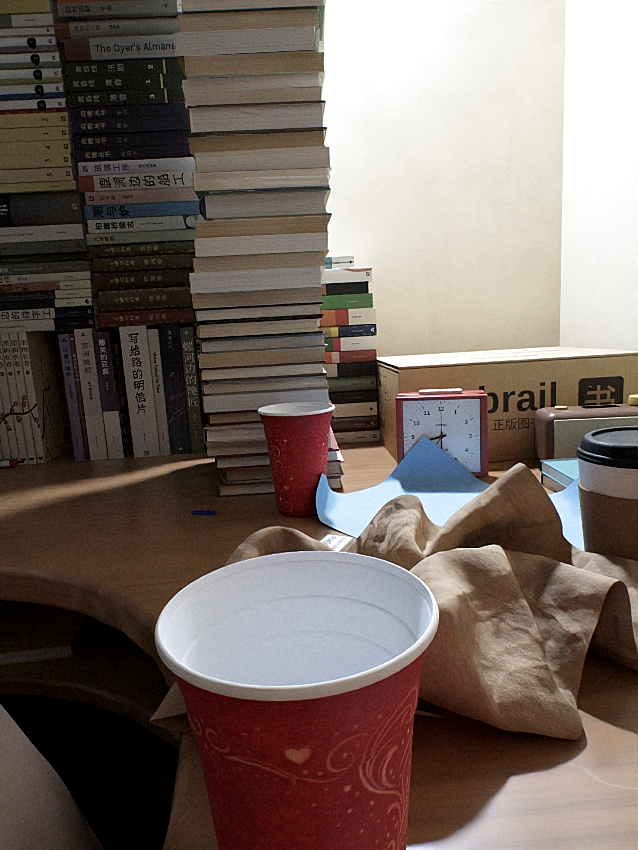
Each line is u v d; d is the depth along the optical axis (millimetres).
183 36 567
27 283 851
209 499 647
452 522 336
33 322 863
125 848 553
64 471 833
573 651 277
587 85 911
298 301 621
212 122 584
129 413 892
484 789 225
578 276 978
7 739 303
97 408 890
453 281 1034
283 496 567
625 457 340
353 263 875
